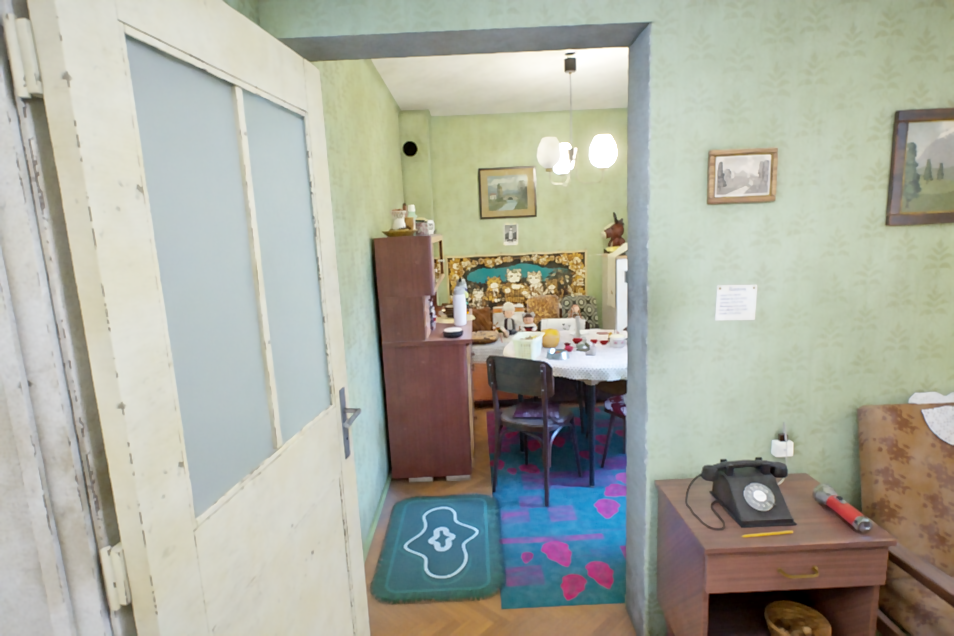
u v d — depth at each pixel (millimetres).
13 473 806
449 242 5299
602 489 3237
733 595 1937
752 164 1697
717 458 1880
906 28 1644
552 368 2938
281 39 1644
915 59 1660
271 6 1615
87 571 835
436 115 5043
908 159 1699
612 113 5104
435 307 4210
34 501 801
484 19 1627
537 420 3132
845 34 1645
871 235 1752
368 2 1616
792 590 1949
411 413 3363
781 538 1504
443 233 5283
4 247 748
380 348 3394
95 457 830
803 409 1852
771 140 1697
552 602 2286
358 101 3057
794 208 1734
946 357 1826
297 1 1613
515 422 3122
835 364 1826
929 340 1815
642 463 1915
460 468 3429
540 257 5324
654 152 1699
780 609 1787
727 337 1806
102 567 847
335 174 2456
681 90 1668
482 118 5098
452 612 2262
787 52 1652
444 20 1627
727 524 1585
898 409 1724
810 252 1759
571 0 1621
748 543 1488
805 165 1711
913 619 1596
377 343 3299
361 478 2699
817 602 1804
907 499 1709
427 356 3300
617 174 5203
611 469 3494
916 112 1667
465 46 1782
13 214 741
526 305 5406
